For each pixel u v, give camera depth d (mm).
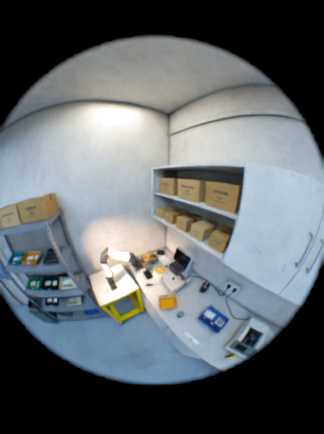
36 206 383
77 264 868
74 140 588
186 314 552
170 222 871
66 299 688
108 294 712
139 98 624
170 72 271
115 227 1038
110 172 864
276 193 192
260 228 263
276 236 197
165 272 1054
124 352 380
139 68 227
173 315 558
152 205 1043
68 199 716
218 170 590
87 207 834
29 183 435
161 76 324
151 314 898
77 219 804
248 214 310
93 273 1012
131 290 798
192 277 955
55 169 574
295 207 120
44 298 496
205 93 447
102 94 455
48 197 471
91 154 720
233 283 589
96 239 953
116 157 849
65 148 567
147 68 232
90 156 721
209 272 853
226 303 553
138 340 624
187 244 1110
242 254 334
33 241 535
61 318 505
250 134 363
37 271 374
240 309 425
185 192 689
